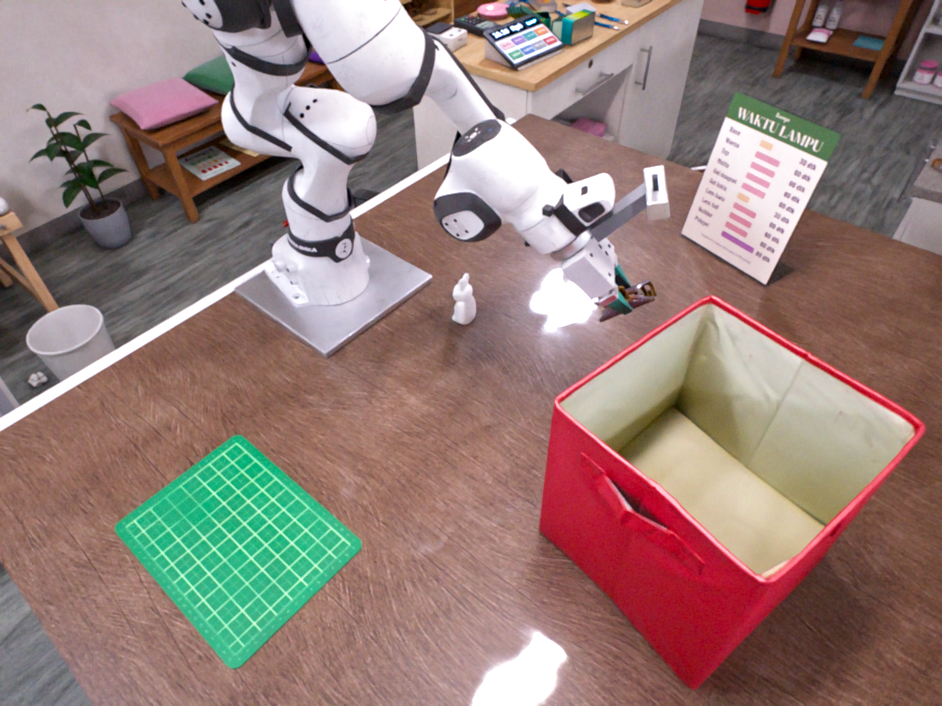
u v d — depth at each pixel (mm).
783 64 3936
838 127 3527
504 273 1301
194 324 1227
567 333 1172
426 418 1045
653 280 1268
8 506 957
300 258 1178
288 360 1150
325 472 979
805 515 833
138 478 984
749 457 874
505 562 866
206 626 818
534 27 2126
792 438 801
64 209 3006
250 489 960
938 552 854
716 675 758
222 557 884
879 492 920
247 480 971
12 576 878
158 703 759
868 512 899
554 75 2034
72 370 2174
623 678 759
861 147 3368
